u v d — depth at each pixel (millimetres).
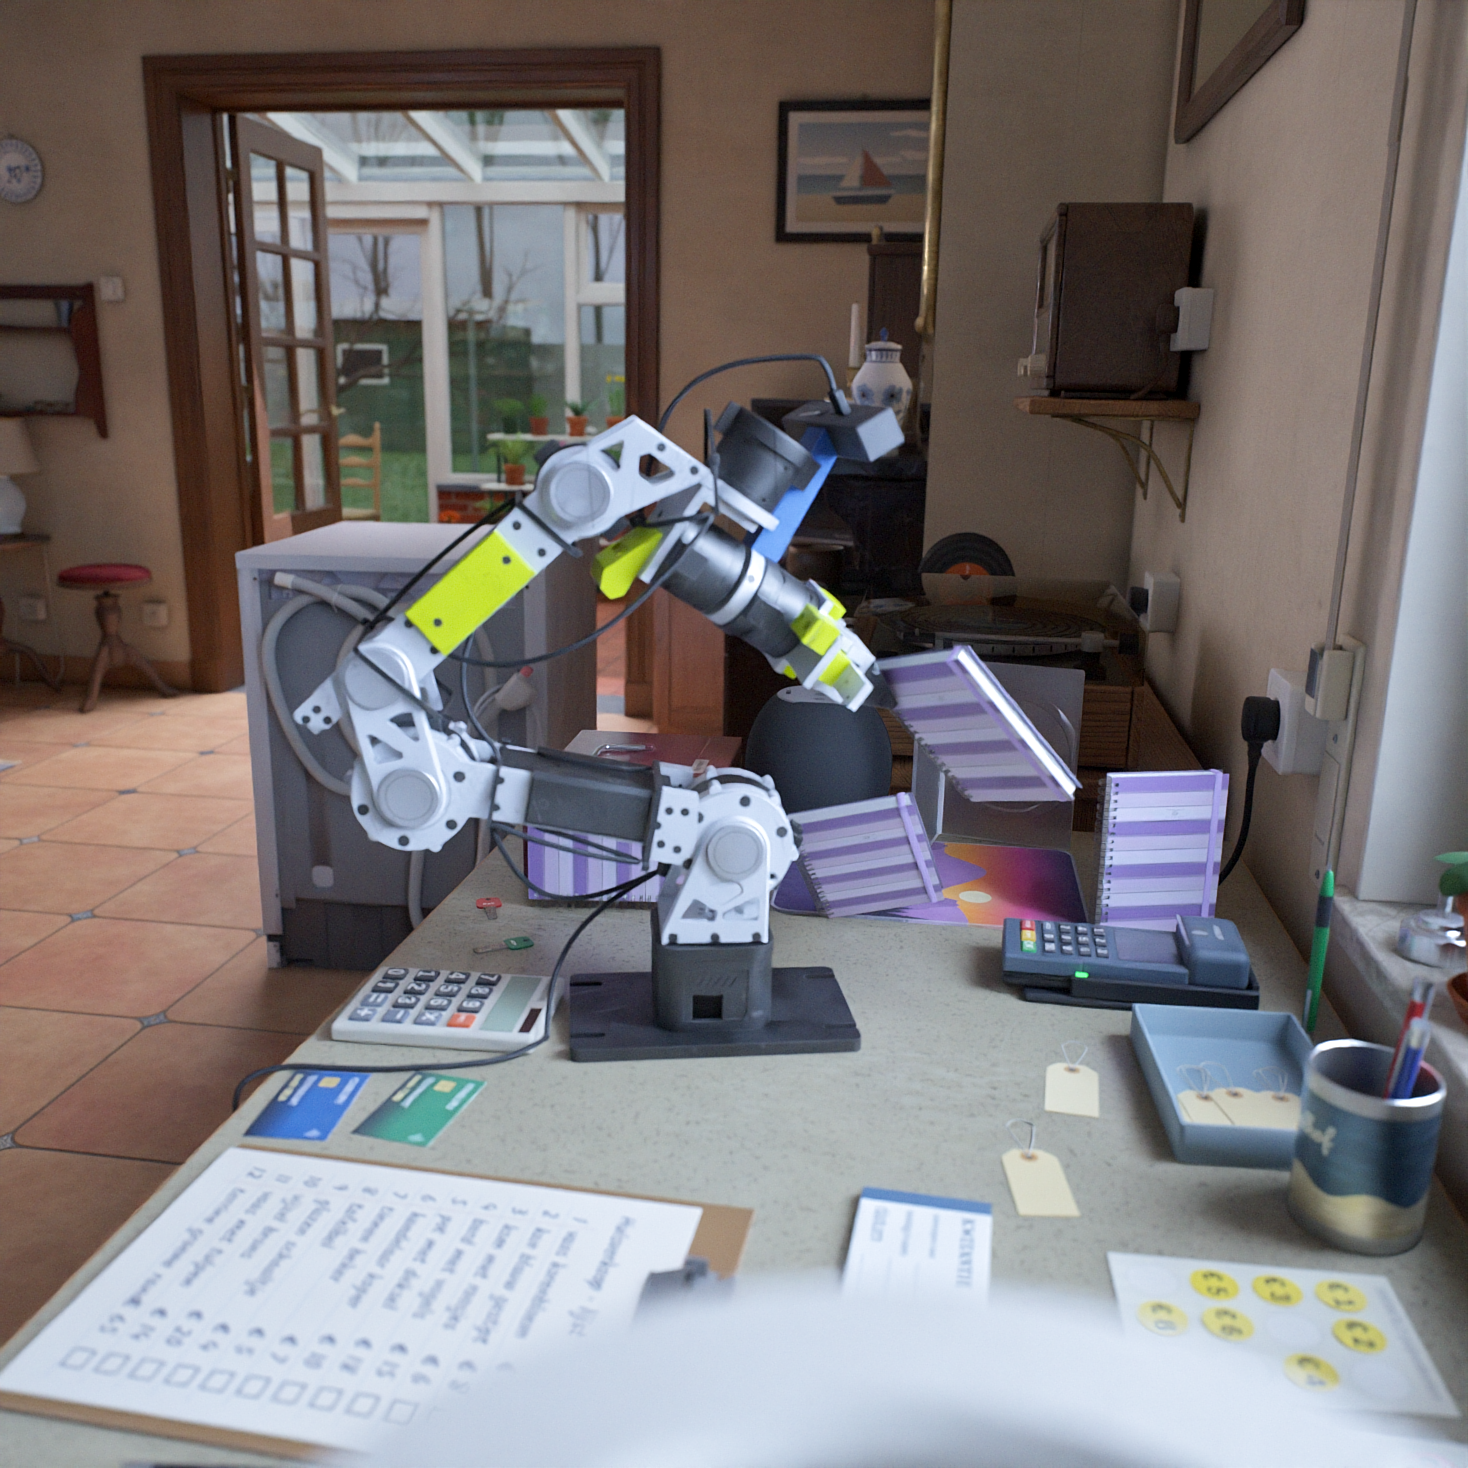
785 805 1353
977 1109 910
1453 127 971
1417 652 1035
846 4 4400
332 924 2850
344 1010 1004
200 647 5288
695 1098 917
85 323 4980
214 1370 653
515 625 2649
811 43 4444
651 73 4523
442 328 7792
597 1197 797
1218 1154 846
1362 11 1215
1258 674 1466
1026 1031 1021
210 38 4735
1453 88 976
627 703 5067
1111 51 2328
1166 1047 992
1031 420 2496
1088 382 1994
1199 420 1898
